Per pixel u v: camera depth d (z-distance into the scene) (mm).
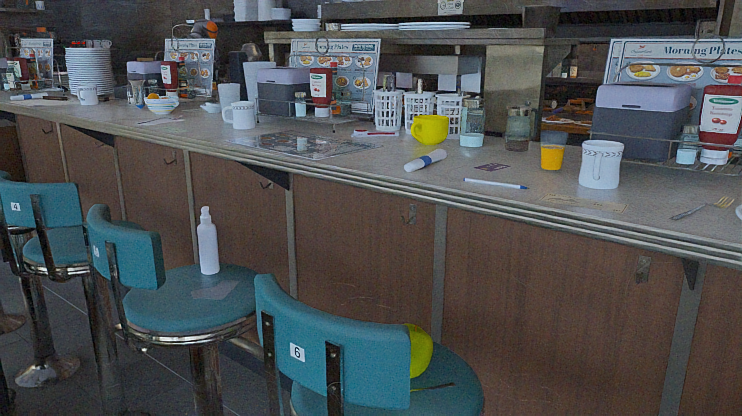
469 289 1504
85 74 2919
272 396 893
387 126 1886
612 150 1123
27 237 2172
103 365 1874
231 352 2444
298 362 816
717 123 1189
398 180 1238
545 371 1412
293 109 1966
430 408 940
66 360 2392
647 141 1231
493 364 1511
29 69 3037
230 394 2216
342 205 1743
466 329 1542
